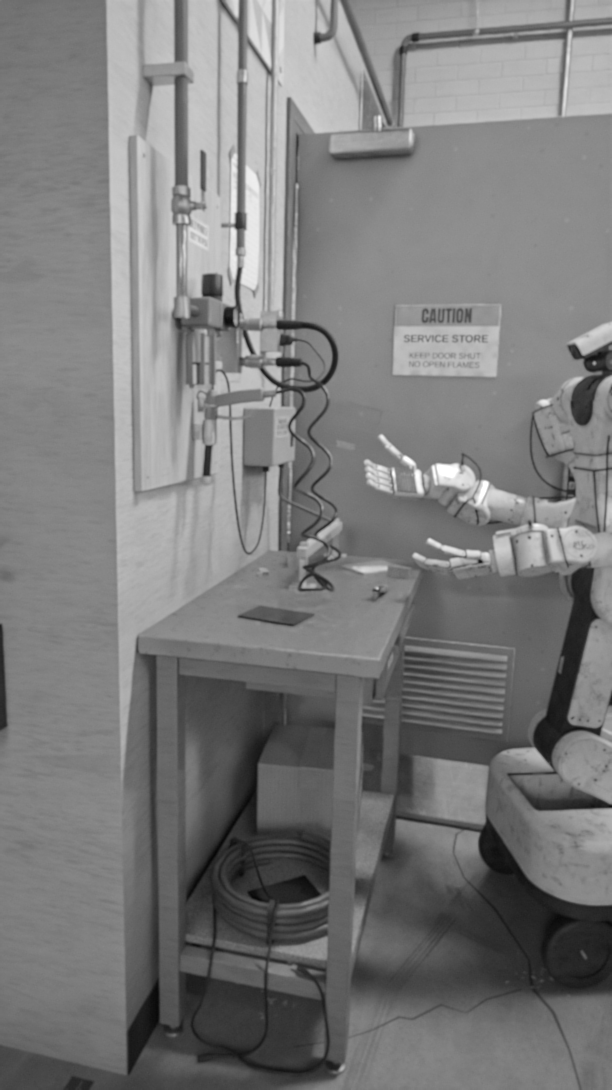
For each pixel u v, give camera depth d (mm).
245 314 1981
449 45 3920
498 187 2165
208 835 1975
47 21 1246
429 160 2202
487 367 2252
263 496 2250
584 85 3809
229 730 2086
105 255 1290
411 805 2549
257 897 1798
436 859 2351
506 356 2235
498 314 2220
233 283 1878
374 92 3553
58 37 1246
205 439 1631
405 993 1815
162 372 1476
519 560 1680
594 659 1887
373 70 3071
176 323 1525
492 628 2379
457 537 2361
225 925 1700
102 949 1538
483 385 2266
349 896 1511
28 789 1513
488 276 2212
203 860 1951
